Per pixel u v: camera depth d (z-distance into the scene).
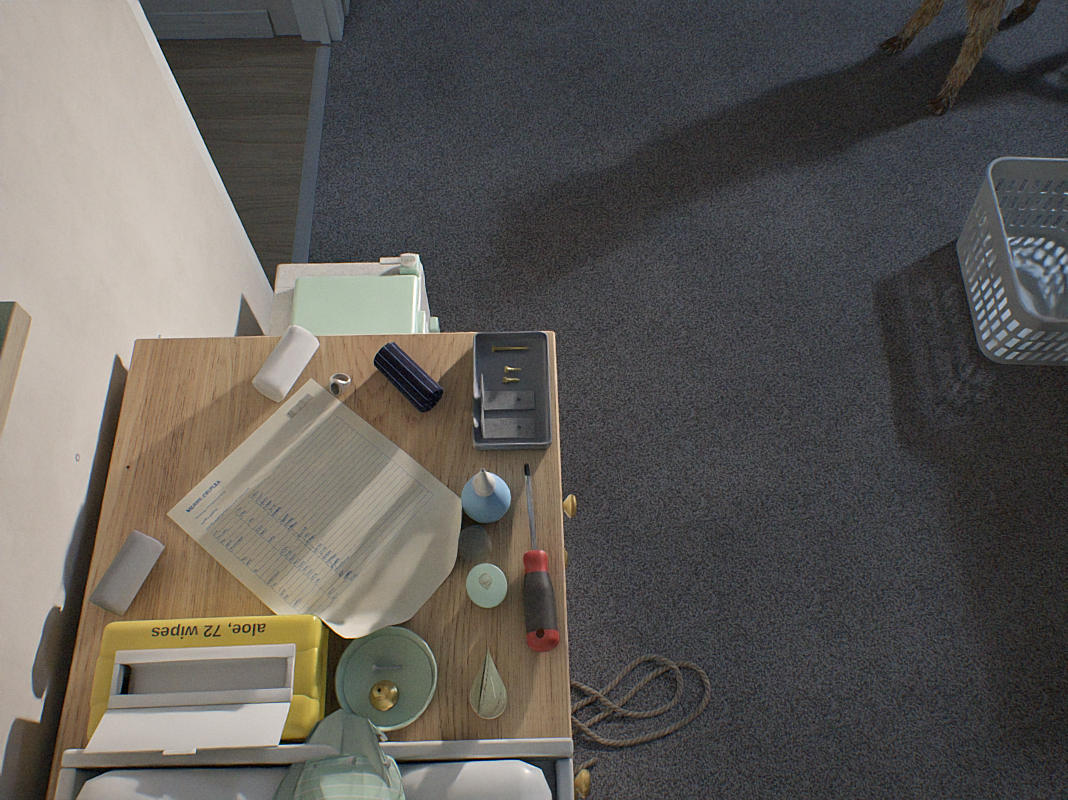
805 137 2.343
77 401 0.947
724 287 2.131
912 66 2.462
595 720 1.684
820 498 1.897
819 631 1.772
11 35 0.831
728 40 2.498
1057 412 1.993
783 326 2.085
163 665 0.836
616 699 1.711
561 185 2.263
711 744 1.677
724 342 2.064
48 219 0.893
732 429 1.966
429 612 0.906
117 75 1.056
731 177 2.280
